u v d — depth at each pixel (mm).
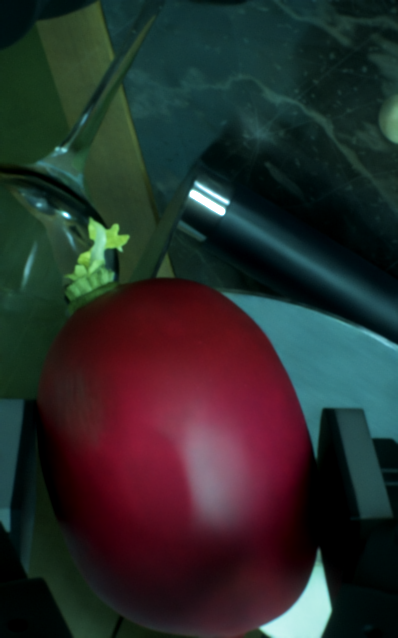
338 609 188
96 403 230
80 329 238
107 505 230
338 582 228
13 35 332
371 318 567
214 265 625
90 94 562
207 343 232
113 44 534
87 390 231
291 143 543
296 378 518
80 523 235
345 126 525
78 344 236
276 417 235
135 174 593
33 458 247
